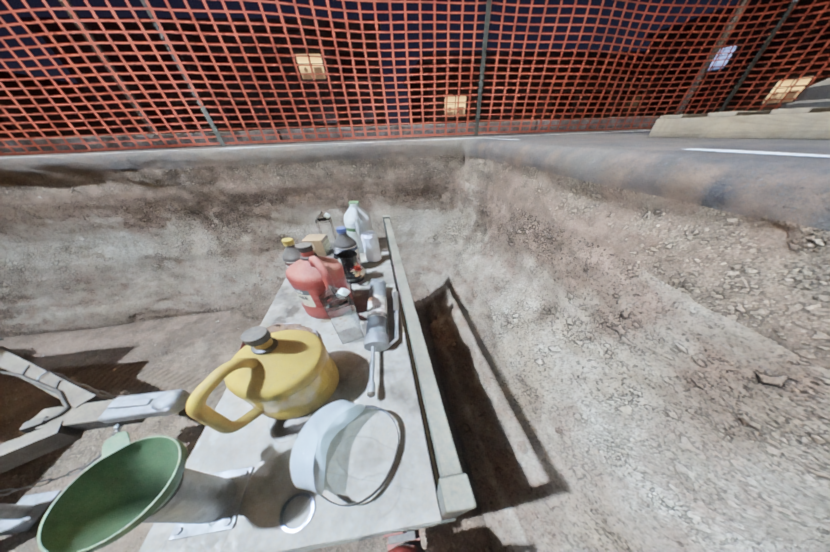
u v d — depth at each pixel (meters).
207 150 1.549
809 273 0.402
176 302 1.900
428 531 0.839
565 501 0.705
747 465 0.472
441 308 1.698
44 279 1.742
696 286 0.529
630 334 0.663
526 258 1.149
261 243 1.930
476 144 1.535
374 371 0.595
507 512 0.799
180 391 0.863
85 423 0.796
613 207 0.749
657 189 0.597
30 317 1.770
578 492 0.688
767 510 0.456
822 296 0.385
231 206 1.779
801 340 0.394
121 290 1.859
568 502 0.698
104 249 1.792
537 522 0.731
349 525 0.364
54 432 0.761
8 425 1.204
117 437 0.315
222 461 0.441
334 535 0.355
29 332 1.765
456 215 1.927
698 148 0.674
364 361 0.622
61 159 1.462
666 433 0.589
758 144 0.716
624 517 0.593
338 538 0.352
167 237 1.846
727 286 0.483
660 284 0.598
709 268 0.512
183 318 1.876
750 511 0.468
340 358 0.633
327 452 0.448
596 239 0.789
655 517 0.558
